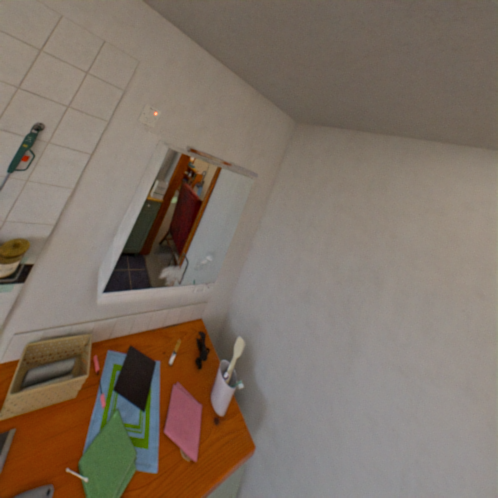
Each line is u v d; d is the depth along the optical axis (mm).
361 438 648
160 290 750
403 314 685
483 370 541
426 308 654
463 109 557
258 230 1272
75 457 521
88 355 682
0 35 536
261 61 789
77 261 715
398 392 630
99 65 674
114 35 699
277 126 1280
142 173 813
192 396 747
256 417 884
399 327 681
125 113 749
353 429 667
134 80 754
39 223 631
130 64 729
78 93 650
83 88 656
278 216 1204
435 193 744
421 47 430
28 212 613
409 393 614
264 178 1266
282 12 503
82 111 662
